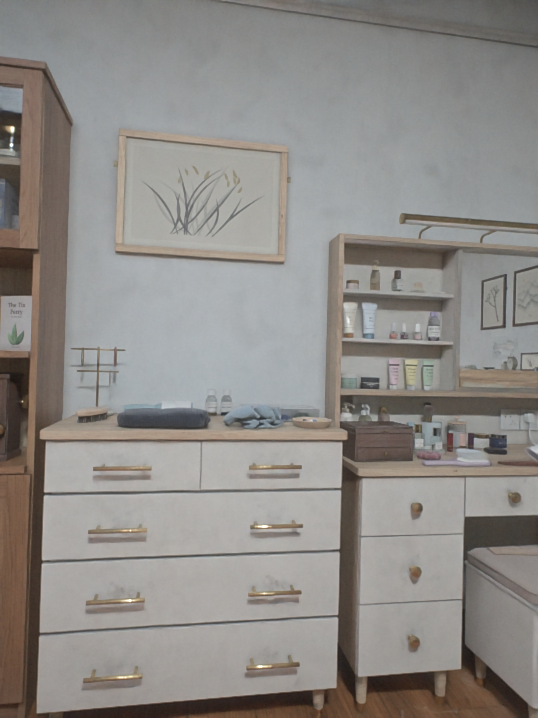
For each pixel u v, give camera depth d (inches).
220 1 71.73
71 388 68.23
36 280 55.61
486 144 78.61
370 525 56.95
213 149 71.12
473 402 77.38
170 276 70.48
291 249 73.38
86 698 51.50
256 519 54.48
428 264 76.25
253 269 72.44
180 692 53.06
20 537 54.49
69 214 68.29
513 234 79.32
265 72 72.85
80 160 68.56
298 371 73.47
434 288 76.39
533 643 53.50
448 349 74.29
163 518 52.84
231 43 72.05
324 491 55.79
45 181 56.89
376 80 75.66
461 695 61.92
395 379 72.74
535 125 80.03
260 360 72.55
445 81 77.51
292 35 73.54
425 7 77.01
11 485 54.36
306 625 55.35
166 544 52.88
